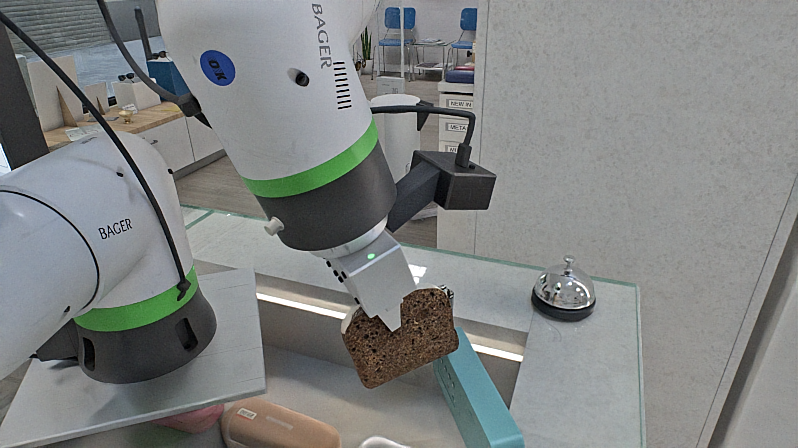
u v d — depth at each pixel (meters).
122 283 0.514
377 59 5.117
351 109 0.324
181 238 0.563
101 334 0.540
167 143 3.395
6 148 0.750
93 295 0.475
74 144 0.500
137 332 0.545
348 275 0.367
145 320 0.544
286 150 0.311
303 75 0.294
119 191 0.471
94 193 0.448
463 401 0.479
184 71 0.296
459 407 0.495
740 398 0.844
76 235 0.420
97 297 0.454
